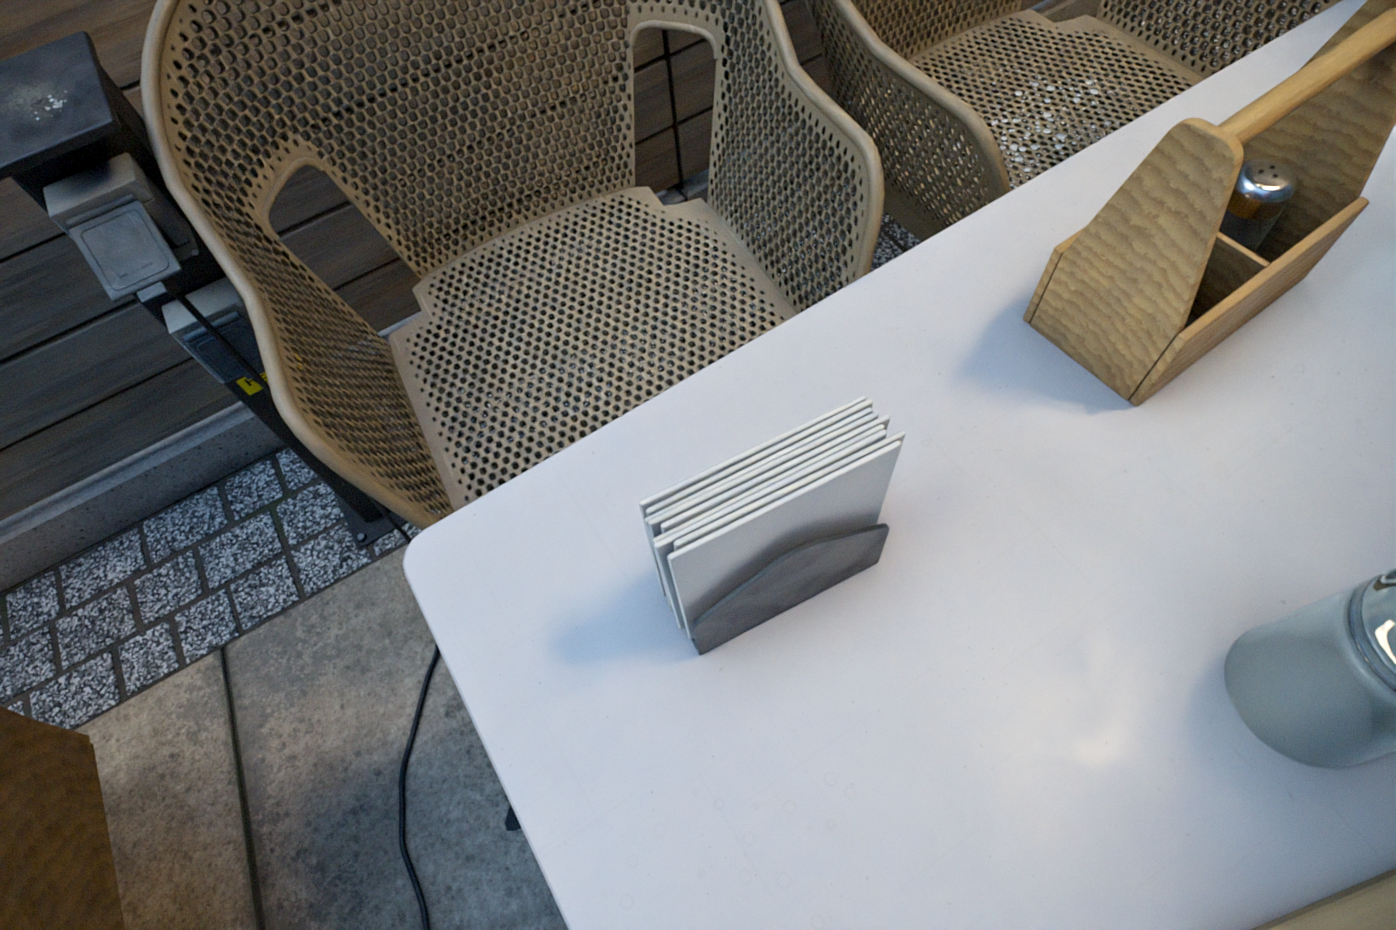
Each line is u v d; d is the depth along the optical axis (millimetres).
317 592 1256
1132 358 468
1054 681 411
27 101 657
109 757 1155
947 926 362
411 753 1115
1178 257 406
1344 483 450
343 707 1158
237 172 749
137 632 1252
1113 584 434
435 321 922
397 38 818
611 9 863
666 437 511
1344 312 508
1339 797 372
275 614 1244
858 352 530
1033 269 551
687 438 509
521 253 965
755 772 403
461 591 471
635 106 1284
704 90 1336
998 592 438
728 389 526
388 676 1175
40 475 1206
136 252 692
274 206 1090
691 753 411
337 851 1059
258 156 771
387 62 819
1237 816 372
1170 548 441
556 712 429
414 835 1059
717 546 349
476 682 442
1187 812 375
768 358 535
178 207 773
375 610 1232
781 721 415
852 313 548
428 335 912
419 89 848
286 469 1380
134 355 1140
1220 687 402
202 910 1039
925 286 553
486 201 951
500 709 433
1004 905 363
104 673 1219
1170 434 476
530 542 483
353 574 1268
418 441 816
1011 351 518
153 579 1296
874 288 557
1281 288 495
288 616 1242
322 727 1146
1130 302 447
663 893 380
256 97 768
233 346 854
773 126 817
